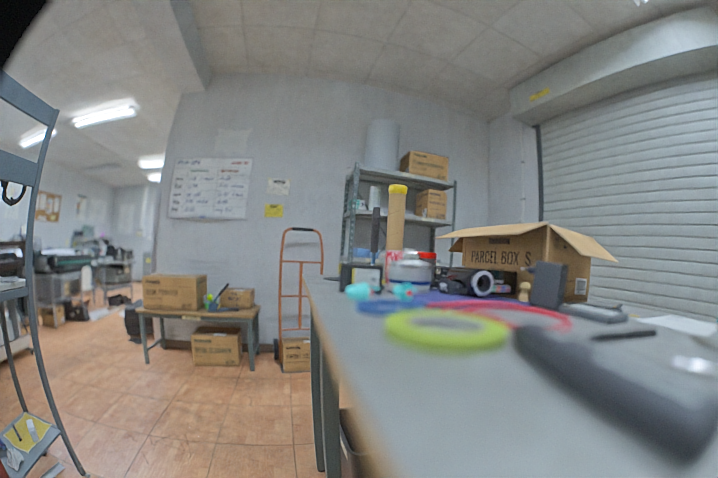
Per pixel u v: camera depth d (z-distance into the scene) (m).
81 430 0.592
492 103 2.519
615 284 1.566
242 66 1.836
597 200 1.688
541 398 0.131
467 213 2.960
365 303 0.395
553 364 0.148
